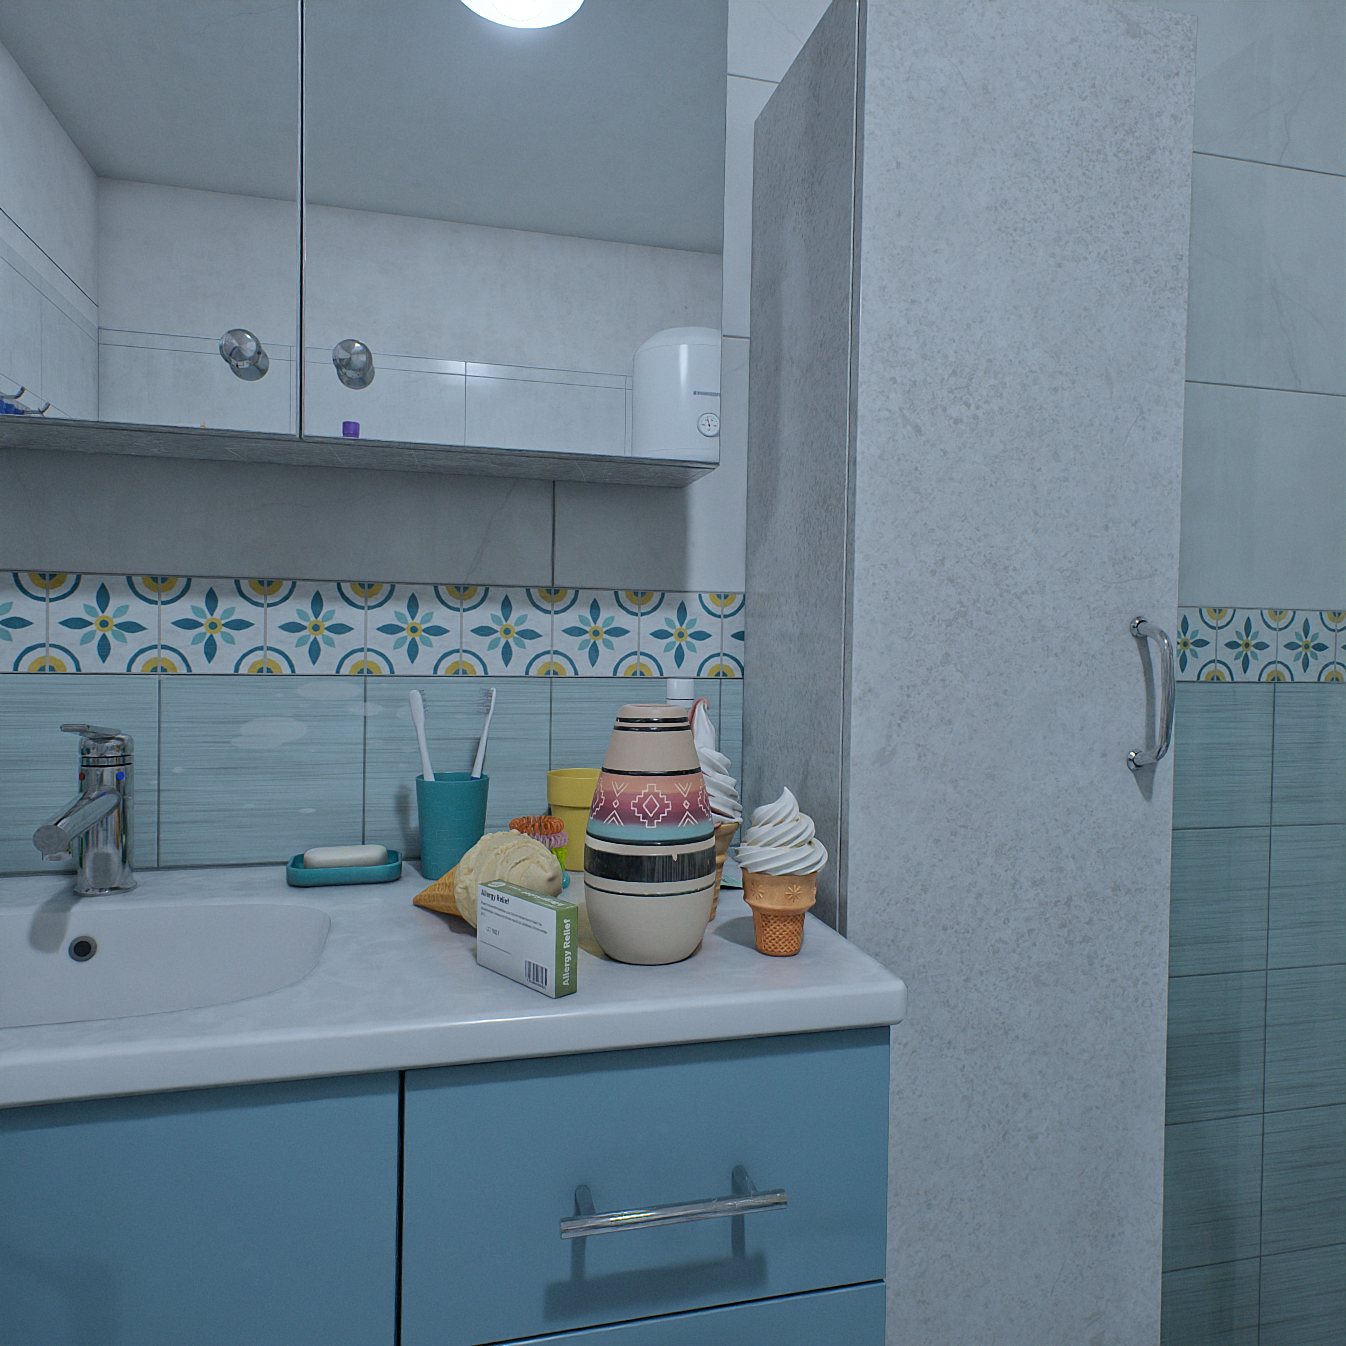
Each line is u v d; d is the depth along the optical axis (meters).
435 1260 0.634
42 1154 0.575
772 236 1.078
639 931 0.716
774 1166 0.692
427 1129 0.630
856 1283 0.715
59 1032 0.594
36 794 0.975
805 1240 0.699
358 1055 0.605
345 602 1.042
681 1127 0.674
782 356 1.043
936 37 0.872
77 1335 0.583
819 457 0.941
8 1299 0.573
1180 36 0.935
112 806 0.886
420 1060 0.614
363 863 0.964
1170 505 0.946
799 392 0.994
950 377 0.884
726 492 1.148
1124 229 0.925
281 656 1.028
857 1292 0.710
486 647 1.081
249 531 1.018
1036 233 0.902
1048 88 0.901
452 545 1.071
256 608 1.021
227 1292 0.603
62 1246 0.579
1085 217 0.914
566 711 1.107
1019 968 0.917
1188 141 0.940
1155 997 0.956
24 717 0.971
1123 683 0.938
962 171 0.881
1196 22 0.939
